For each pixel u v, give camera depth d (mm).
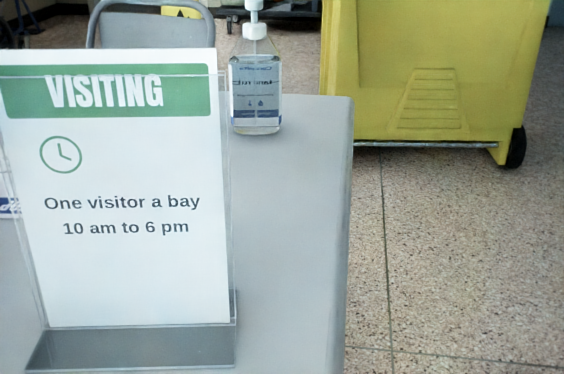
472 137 2288
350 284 1673
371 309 1573
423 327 1508
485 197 2149
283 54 4039
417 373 1364
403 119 2197
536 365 1386
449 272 1725
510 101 2177
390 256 1801
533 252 1821
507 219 2004
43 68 339
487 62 2126
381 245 1857
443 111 2181
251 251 532
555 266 1753
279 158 718
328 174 677
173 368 400
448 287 1660
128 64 340
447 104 2178
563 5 4800
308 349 418
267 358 410
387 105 2200
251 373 397
